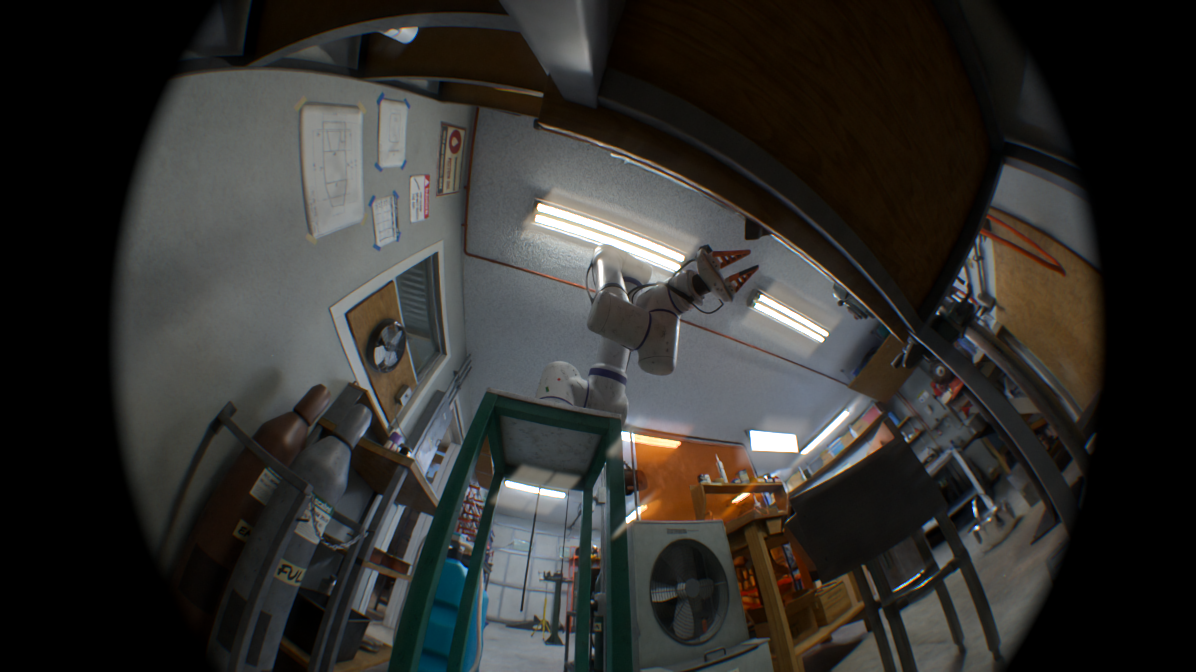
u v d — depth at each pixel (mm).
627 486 1672
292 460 365
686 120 190
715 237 1697
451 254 1550
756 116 204
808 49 146
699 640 618
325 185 465
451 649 304
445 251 1456
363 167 602
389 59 393
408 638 159
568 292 1956
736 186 252
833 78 158
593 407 796
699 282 550
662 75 189
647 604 714
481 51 446
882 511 396
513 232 1670
